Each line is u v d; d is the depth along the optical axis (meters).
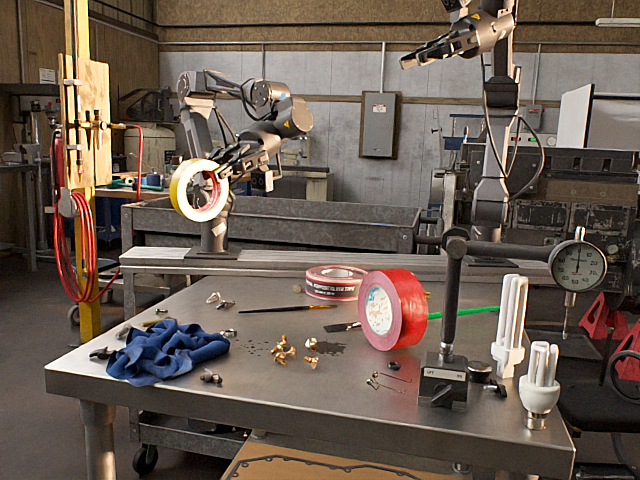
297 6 6.660
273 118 1.073
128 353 0.723
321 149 6.943
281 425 0.668
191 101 1.268
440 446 0.623
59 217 2.796
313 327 0.941
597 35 5.938
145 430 1.818
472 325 0.983
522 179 2.859
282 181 7.150
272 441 1.574
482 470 1.965
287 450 1.525
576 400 1.666
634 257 2.820
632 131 5.199
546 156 2.897
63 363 0.753
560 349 3.181
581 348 3.208
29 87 4.564
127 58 6.531
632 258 2.820
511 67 1.188
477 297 1.167
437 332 0.940
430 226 2.995
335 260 1.293
